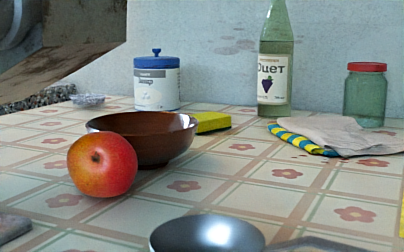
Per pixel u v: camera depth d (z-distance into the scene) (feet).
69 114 3.118
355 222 1.433
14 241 1.306
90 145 1.518
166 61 3.128
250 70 3.502
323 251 1.251
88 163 1.500
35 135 2.535
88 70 4.159
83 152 1.508
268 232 1.364
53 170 1.934
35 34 1.331
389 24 3.031
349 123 2.615
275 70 2.869
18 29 1.293
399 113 3.107
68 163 1.538
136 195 1.655
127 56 3.953
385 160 2.082
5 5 1.245
